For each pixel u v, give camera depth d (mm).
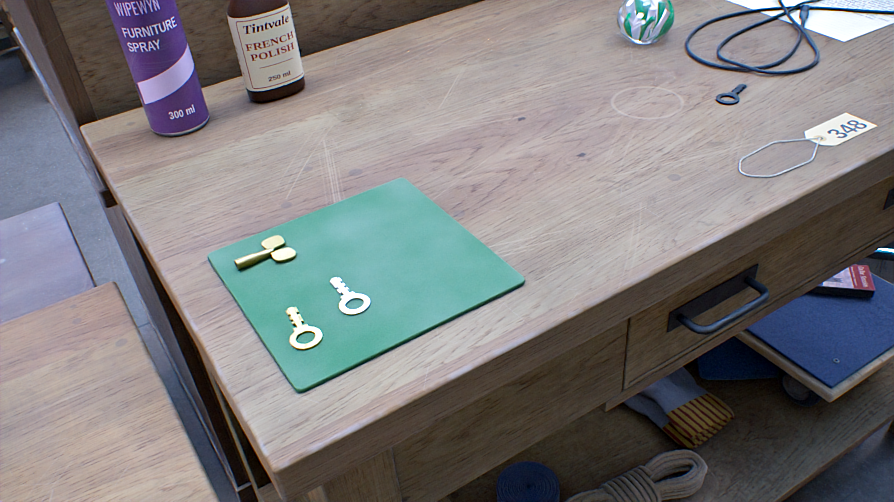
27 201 2440
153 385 764
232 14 849
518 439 680
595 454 1271
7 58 3422
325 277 638
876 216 848
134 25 782
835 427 1275
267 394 545
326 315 601
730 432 1284
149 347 1857
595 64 924
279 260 654
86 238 2248
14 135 2815
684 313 724
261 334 589
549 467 1258
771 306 819
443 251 653
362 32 1070
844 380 1191
